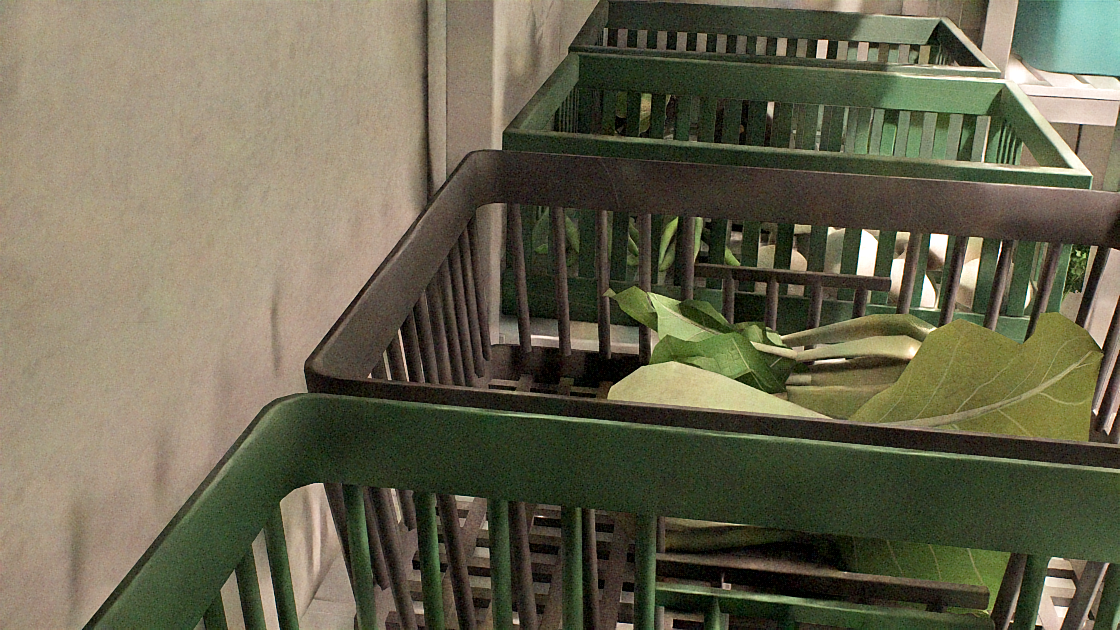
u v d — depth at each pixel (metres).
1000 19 1.359
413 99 0.743
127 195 0.397
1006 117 1.012
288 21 0.525
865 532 0.422
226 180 0.474
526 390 0.758
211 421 0.480
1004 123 1.040
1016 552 0.417
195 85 0.440
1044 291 0.726
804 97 1.068
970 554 0.532
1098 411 0.700
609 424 0.426
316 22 0.560
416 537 0.597
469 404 0.447
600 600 0.564
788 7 1.786
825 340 0.702
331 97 0.590
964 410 0.517
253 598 0.412
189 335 0.453
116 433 0.403
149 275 0.417
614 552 0.599
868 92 1.059
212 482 0.382
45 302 0.354
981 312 0.828
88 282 0.377
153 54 0.406
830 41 1.366
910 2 1.719
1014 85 1.024
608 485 0.430
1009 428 0.495
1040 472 0.409
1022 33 1.523
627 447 0.425
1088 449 0.423
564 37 1.371
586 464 0.429
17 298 0.339
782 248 0.832
